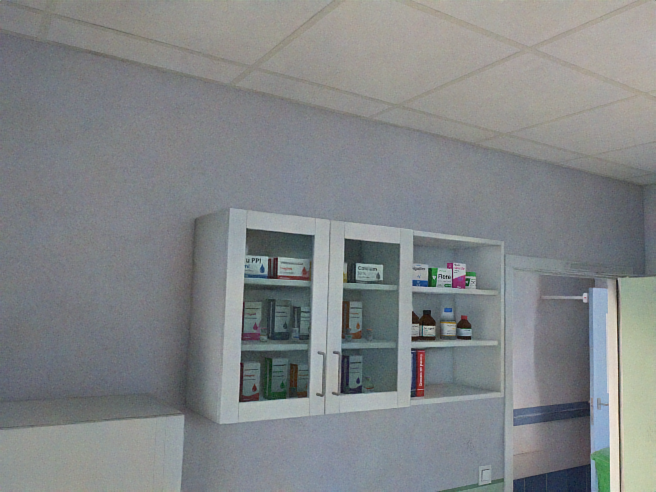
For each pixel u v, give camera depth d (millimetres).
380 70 1832
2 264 1607
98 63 1779
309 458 2089
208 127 1960
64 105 1719
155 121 1863
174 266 1867
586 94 1981
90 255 1732
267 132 2080
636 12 1425
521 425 5198
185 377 1864
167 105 1888
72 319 1694
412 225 2422
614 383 3247
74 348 1692
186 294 1883
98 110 1770
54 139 1698
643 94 1961
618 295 3265
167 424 1465
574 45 1615
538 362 5377
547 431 5385
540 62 1733
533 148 2681
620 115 2188
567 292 5675
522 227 2797
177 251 1875
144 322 1805
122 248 1783
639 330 3097
